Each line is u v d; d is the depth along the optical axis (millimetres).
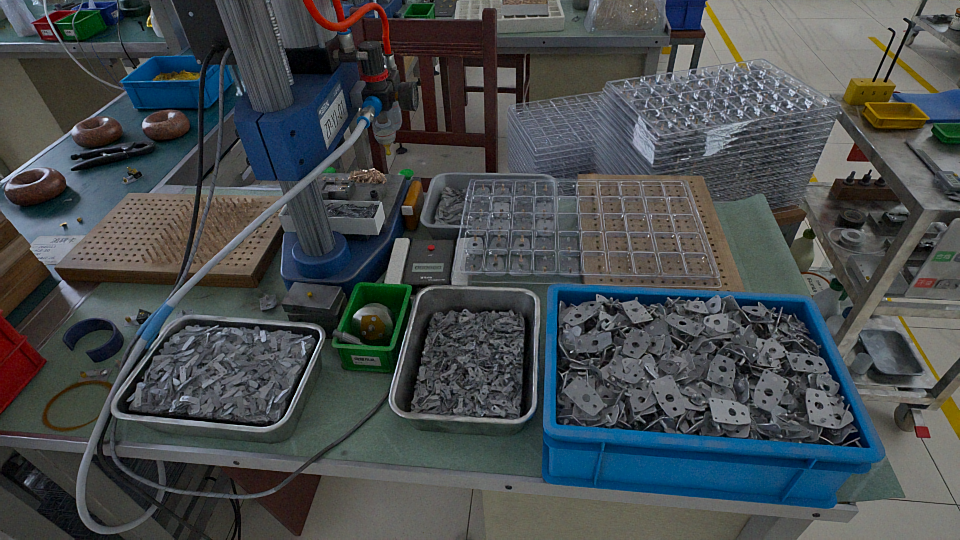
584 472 622
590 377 616
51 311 896
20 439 725
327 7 738
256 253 937
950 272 1075
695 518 781
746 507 625
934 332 1730
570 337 654
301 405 710
